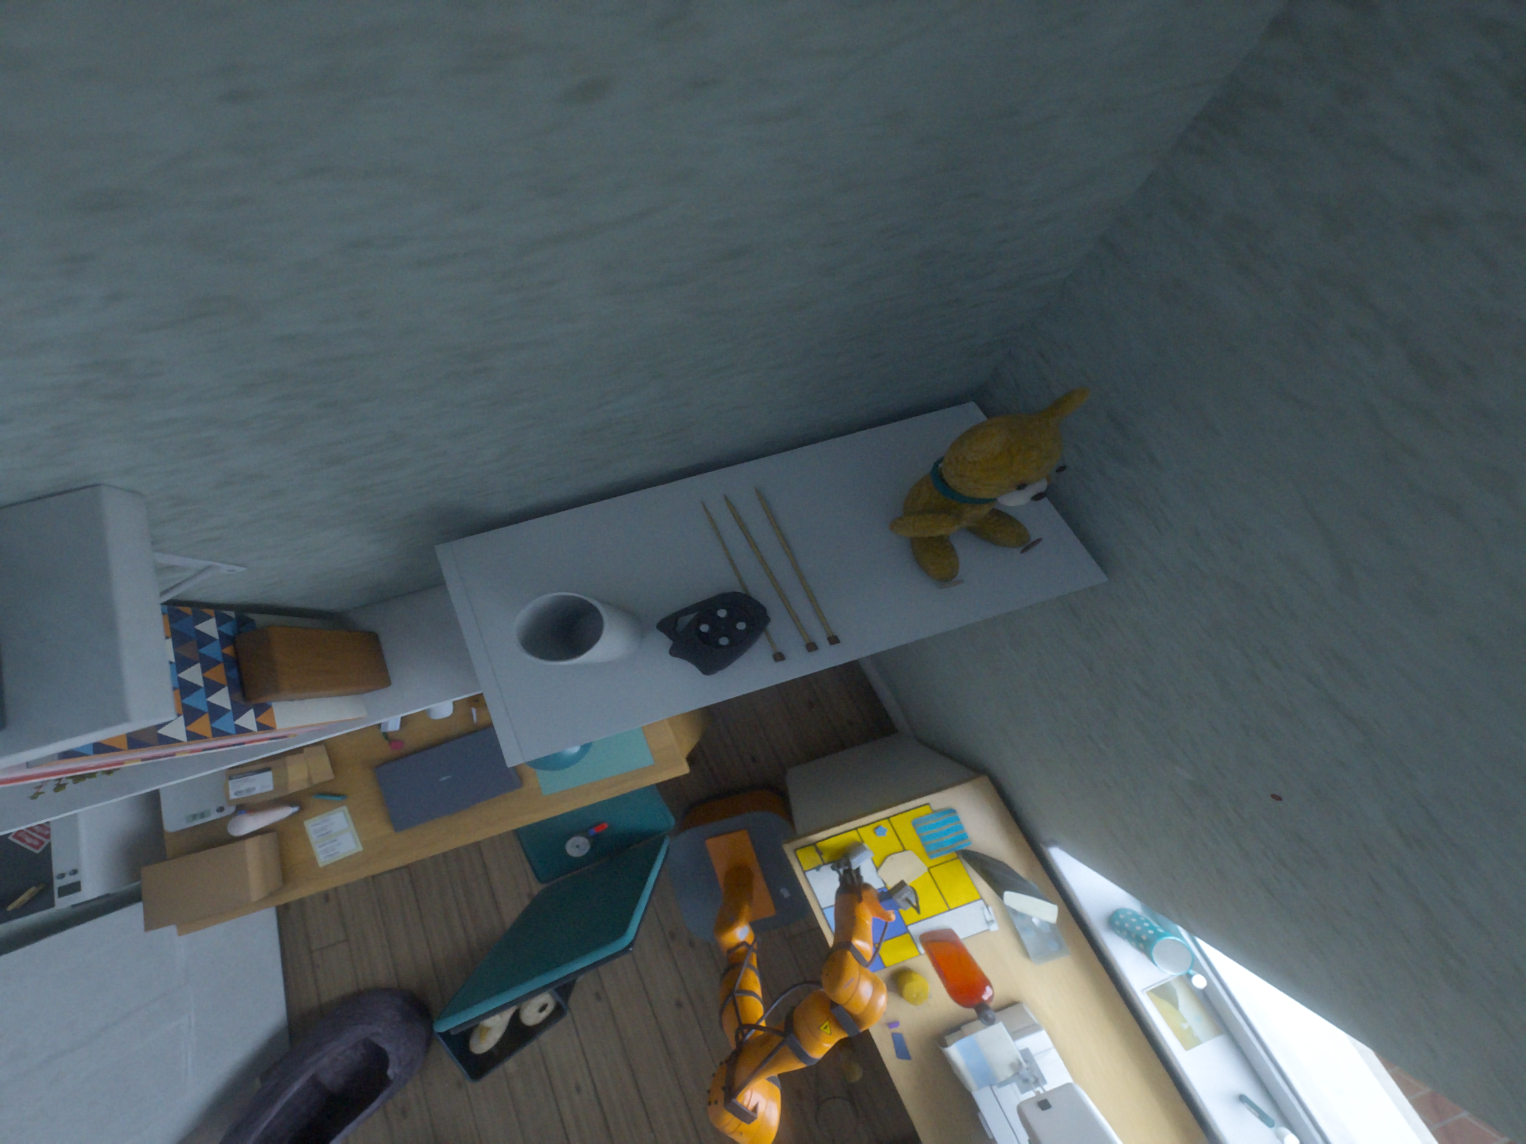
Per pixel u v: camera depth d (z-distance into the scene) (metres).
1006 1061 0.811
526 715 0.398
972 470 0.297
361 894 1.586
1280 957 0.490
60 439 0.238
